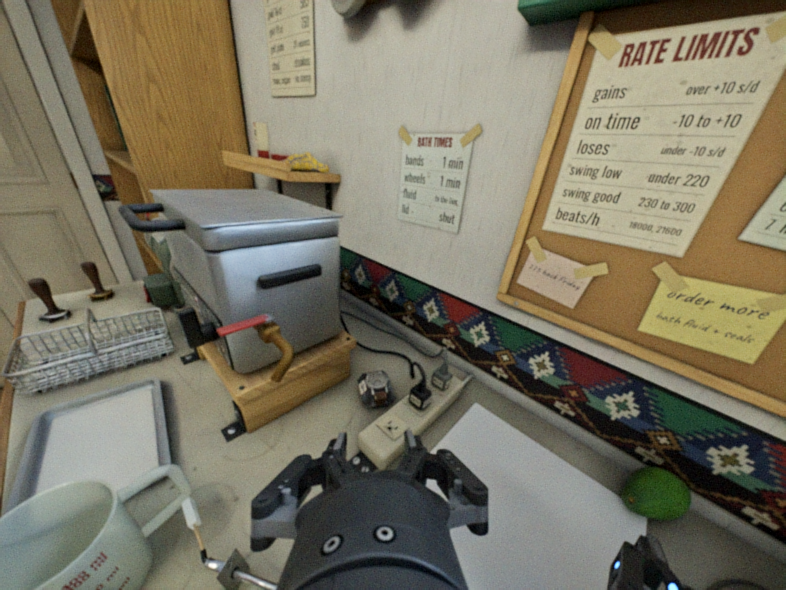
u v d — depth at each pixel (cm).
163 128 71.7
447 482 19.8
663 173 27.5
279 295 33.7
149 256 146.2
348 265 71.4
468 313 50.6
